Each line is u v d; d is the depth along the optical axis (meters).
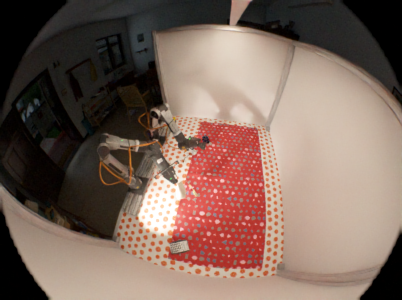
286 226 0.627
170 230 0.675
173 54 0.788
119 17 1.558
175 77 0.960
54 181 1.332
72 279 0.071
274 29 1.090
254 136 1.127
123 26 2.031
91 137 2.337
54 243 0.133
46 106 2.396
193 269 0.538
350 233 0.174
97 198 1.495
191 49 0.748
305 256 0.360
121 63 2.934
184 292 0.271
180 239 0.642
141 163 0.910
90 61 1.662
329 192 0.352
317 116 0.464
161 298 0.194
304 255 0.370
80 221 1.066
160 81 0.966
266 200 0.776
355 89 0.181
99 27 1.267
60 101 1.305
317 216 0.390
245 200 0.783
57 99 1.204
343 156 0.295
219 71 0.875
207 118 1.281
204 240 0.643
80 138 2.155
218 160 0.971
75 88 1.564
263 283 0.369
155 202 0.777
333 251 0.215
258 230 0.662
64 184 1.562
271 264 0.522
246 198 0.791
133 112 2.765
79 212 1.306
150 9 1.767
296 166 0.659
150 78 1.729
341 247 0.186
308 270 0.290
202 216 0.727
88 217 1.292
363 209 0.152
